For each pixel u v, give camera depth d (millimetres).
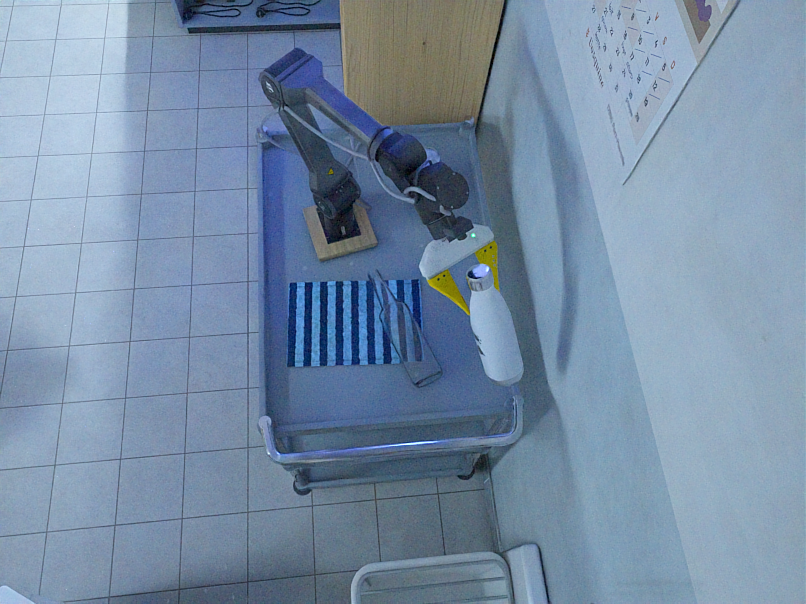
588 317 1115
